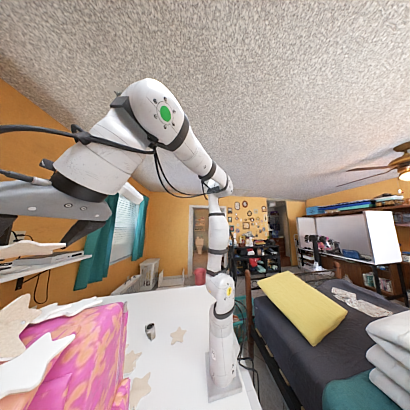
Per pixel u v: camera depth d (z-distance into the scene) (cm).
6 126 9.9
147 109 14.5
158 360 39.4
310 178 216.4
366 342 66.8
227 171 186.5
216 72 66.7
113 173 16.6
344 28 52.1
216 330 34.0
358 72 67.2
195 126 102.5
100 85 72.4
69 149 14.2
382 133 111.8
